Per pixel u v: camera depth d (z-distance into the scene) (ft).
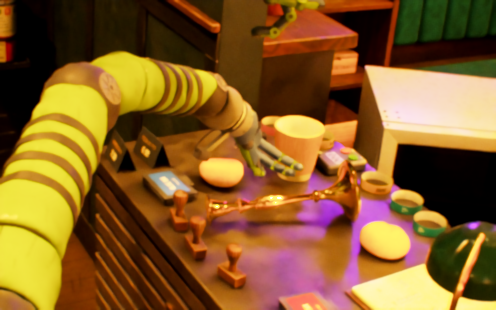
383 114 7.781
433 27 13.230
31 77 10.708
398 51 13.436
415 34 13.106
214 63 6.803
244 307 4.734
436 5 13.064
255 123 5.029
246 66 6.941
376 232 5.246
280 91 7.731
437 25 13.254
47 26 10.495
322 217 5.668
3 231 2.806
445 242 3.681
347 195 5.488
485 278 3.522
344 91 12.995
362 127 8.730
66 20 9.889
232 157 6.307
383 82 8.478
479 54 14.389
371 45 12.251
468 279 3.536
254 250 5.250
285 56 7.590
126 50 8.407
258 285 4.931
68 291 9.680
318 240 5.414
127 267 6.023
